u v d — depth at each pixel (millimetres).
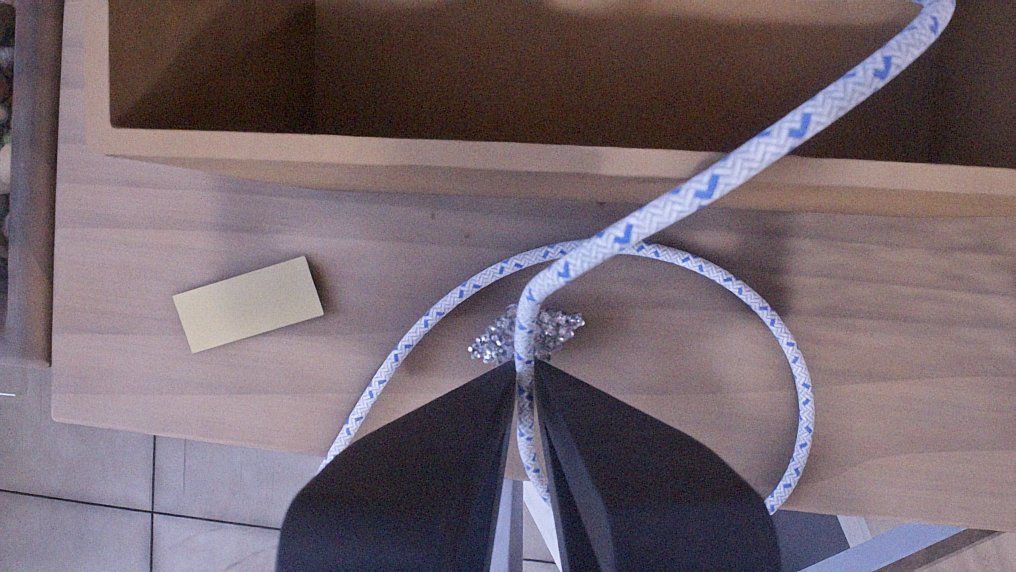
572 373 170
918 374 168
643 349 169
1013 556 352
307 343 170
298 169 95
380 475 79
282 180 127
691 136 157
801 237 164
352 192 165
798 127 73
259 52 124
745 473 172
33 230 168
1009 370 168
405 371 171
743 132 157
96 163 165
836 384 169
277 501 1084
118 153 81
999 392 168
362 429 173
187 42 98
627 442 90
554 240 166
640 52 155
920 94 155
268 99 130
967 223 163
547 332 158
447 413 104
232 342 170
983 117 137
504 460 128
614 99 156
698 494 72
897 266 165
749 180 80
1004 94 130
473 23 155
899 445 171
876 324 167
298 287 166
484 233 166
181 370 172
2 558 1108
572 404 108
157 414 173
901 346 167
